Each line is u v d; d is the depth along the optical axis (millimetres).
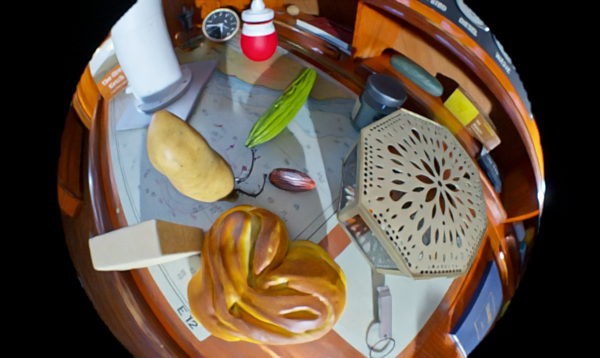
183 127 95
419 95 328
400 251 125
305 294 122
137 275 144
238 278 128
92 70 126
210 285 123
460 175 164
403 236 130
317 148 236
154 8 97
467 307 154
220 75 284
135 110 226
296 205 202
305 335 114
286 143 235
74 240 619
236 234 143
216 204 193
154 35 136
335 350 140
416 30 303
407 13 126
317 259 141
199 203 191
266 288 122
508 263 185
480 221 143
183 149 95
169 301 141
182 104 235
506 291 152
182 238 123
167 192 190
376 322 155
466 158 178
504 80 82
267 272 131
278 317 112
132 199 179
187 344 122
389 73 346
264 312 113
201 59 307
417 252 125
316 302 121
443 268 120
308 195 209
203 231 179
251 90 271
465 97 274
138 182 190
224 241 142
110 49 141
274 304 116
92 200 142
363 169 151
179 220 180
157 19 120
